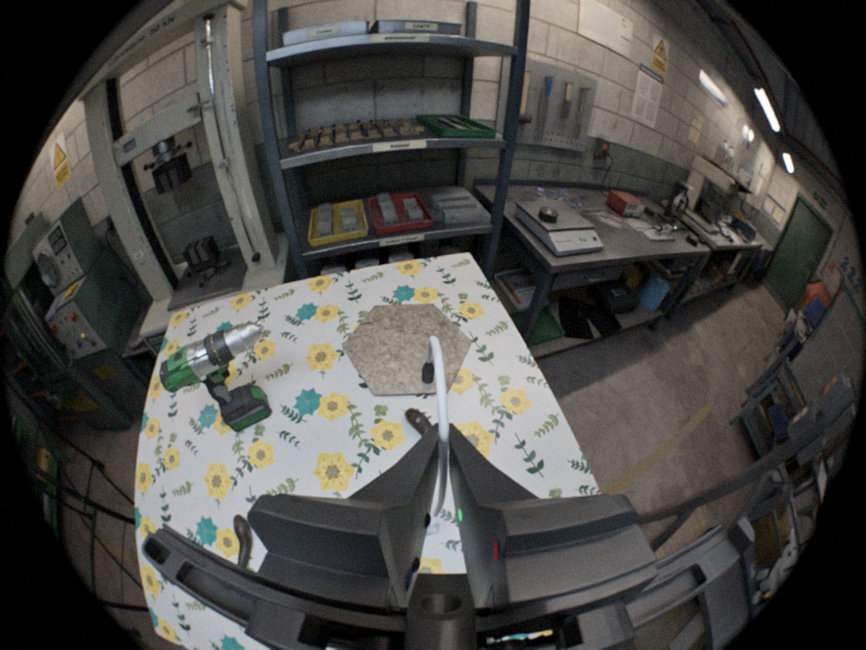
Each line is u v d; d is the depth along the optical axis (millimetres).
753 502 356
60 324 483
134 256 694
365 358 619
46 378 462
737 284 2631
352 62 775
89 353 688
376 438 510
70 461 654
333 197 1208
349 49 546
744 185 1514
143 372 965
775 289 2523
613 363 1691
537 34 784
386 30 475
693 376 1595
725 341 1845
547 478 459
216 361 367
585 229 1023
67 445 721
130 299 968
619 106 1116
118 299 856
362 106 937
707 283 1954
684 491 1042
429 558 365
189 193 891
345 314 715
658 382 1578
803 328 858
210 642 145
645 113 1149
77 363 689
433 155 1197
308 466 460
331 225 952
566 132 1210
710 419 1334
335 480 449
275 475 439
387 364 612
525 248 1183
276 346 639
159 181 602
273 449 473
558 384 1590
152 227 738
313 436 502
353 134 741
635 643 398
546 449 499
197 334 647
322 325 689
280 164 666
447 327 686
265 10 302
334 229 1012
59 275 448
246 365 596
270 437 489
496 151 1252
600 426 1398
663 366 1668
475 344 666
